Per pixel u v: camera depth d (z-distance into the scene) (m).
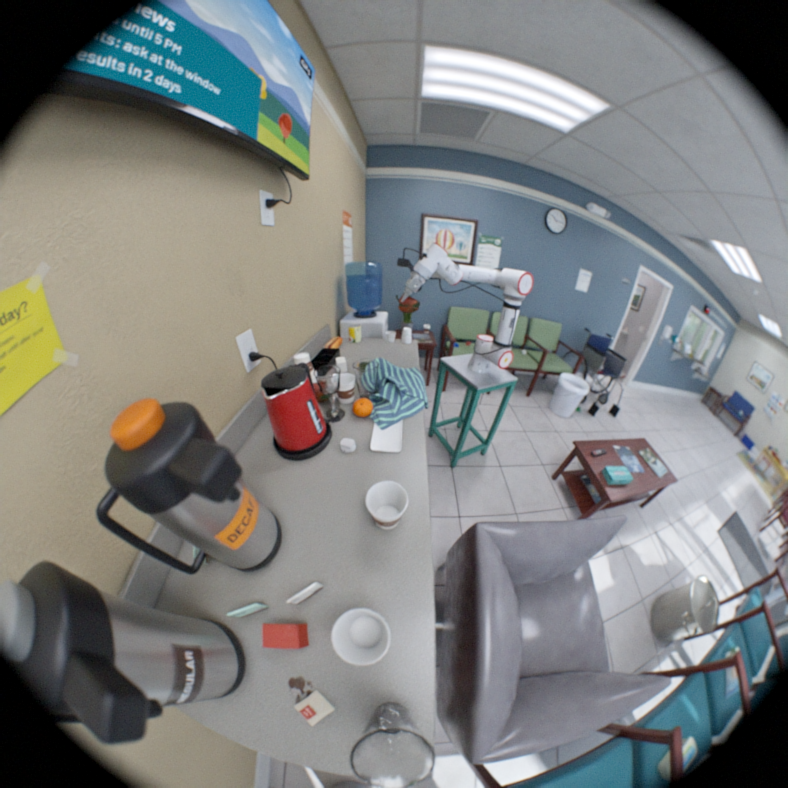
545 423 2.066
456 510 1.314
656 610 0.444
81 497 0.110
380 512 0.436
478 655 0.295
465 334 2.546
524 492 1.407
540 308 2.388
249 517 0.271
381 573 0.335
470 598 0.446
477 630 0.350
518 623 0.372
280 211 0.593
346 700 0.144
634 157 0.512
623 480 0.913
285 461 0.535
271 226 0.572
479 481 1.503
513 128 0.855
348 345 1.215
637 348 2.787
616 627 0.513
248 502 0.279
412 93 0.648
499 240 1.967
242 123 0.199
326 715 0.117
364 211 1.835
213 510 0.204
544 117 0.609
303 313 0.950
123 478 0.111
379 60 0.349
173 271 0.280
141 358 0.249
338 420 0.626
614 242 1.681
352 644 0.217
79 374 0.126
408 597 0.300
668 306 1.947
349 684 0.169
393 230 1.991
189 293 0.339
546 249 1.943
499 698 0.193
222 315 0.460
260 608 0.238
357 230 1.696
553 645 0.362
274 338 0.736
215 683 0.086
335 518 0.421
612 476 0.941
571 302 2.279
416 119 0.958
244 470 0.494
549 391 2.620
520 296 0.899
